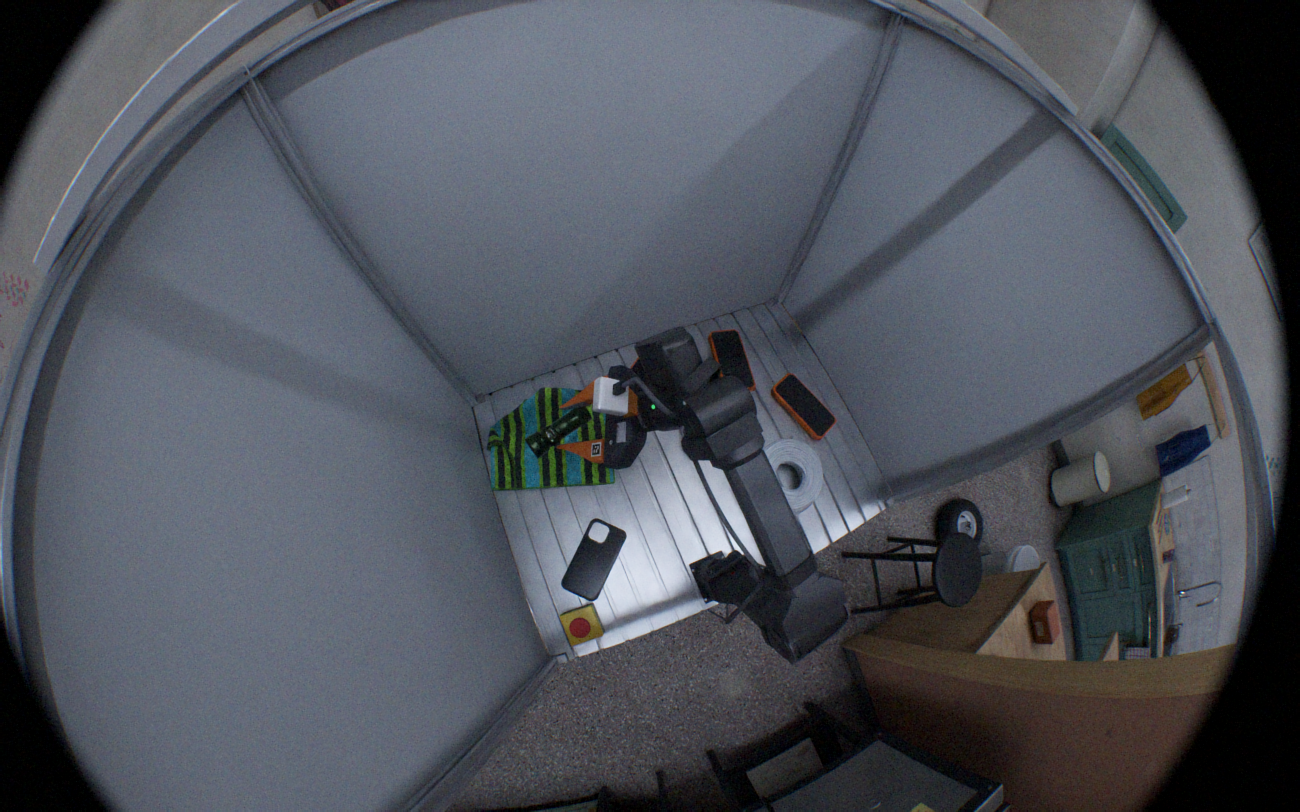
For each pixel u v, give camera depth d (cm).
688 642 144.1
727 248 75.7
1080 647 100.3
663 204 59.2
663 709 131.4
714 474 83.7
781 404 89.5
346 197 35.4
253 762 6.6
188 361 13.4
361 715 17.2
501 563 67.8
